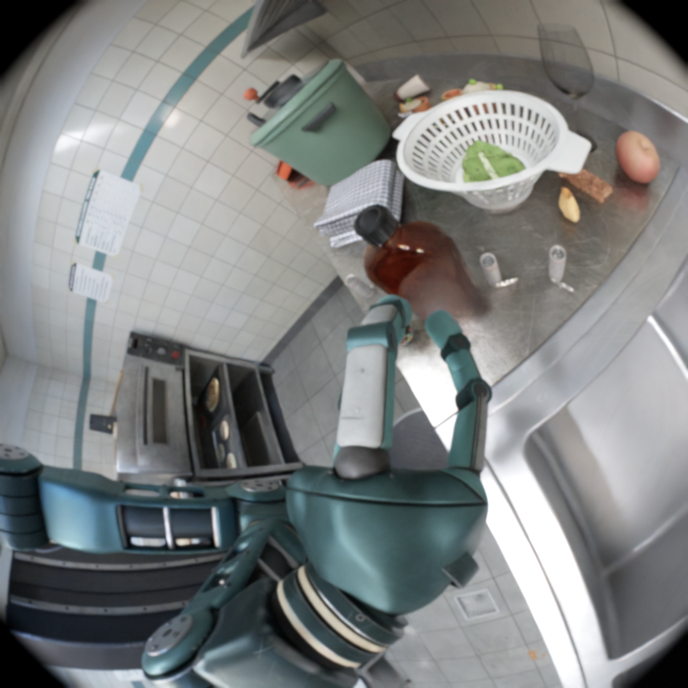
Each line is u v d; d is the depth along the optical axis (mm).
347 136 431
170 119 589
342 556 65
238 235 1212
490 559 795
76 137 357
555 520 189
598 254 208
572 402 407
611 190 182
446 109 285
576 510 326
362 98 383
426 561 65
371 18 305
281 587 74
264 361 2115
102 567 146
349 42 490
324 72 300
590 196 212
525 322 270
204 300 1420
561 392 231
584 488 333
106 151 517
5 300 502
